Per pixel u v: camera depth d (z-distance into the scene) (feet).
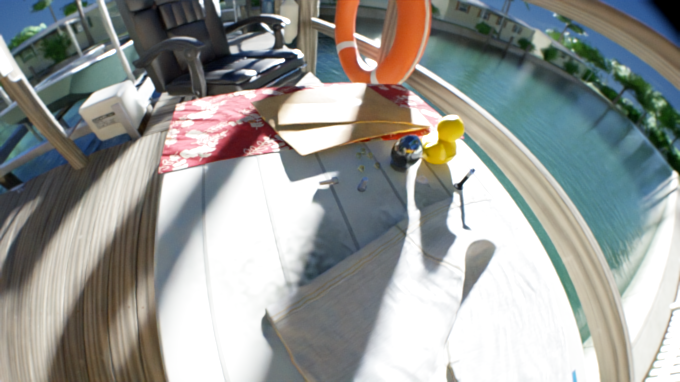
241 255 0.870
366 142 1.223
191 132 1.267
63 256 2.678
